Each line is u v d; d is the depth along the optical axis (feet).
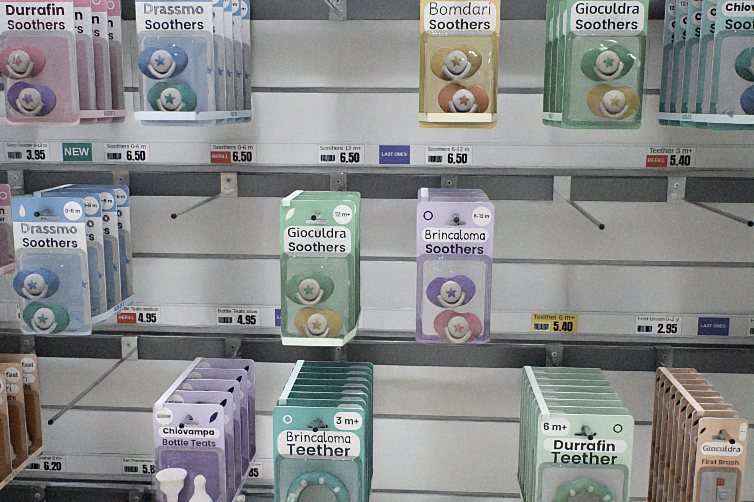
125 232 3.339
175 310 3.786
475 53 2.604
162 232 3.741
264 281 3.752
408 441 3.843
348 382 3.244
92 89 2.952
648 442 3.774
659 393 3.359
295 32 3.553
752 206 3.563
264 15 3.433
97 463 3.942
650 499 3.511
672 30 3.212
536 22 3.486
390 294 3.727
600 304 3.677
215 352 3.700
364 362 3.464
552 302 3.689
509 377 3.760
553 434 2.911
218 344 3.693
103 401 3.900
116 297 3.235
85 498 3.863
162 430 2.998
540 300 3.690
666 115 3.151
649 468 3.491
